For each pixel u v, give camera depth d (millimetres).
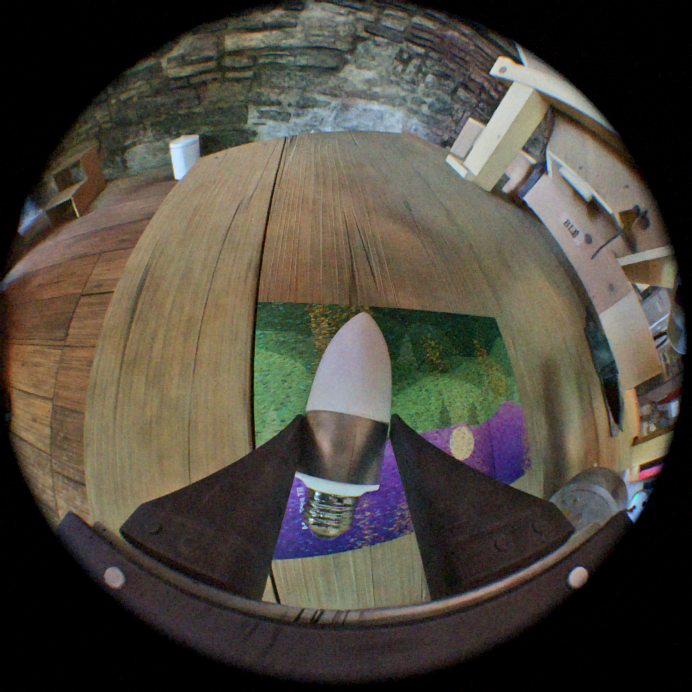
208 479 54
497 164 407
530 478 148
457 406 161
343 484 82
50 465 278
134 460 90
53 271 568
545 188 389
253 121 1054
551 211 396
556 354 240
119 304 125
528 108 218
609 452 208
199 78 586
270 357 142
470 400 166
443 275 224
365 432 94
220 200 196
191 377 123
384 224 237
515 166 526
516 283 277
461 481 53
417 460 68
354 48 611
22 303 400
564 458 169
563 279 408
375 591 88
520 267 311
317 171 264
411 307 191
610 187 174
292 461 81
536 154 1142
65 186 584
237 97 841
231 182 215
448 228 279
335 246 200
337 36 501
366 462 89
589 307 436
